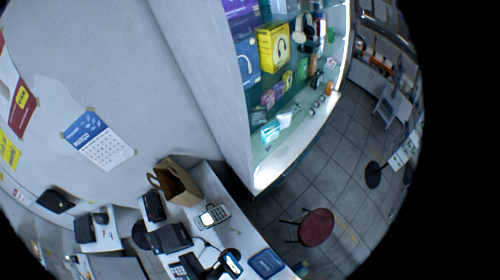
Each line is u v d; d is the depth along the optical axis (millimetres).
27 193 262
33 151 288
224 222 564
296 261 546
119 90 429
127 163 602
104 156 515
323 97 878
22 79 181
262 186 706
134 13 326
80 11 232
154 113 542
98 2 249
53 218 473
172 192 648
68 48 267
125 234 1156
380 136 799
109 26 310
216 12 134
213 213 537
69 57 283
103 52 341
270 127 555
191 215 640
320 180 1096
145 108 512
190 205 650
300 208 1004
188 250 484
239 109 238
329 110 824
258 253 378
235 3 302
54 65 259
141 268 843
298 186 1191
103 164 530
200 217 515
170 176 773
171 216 661
